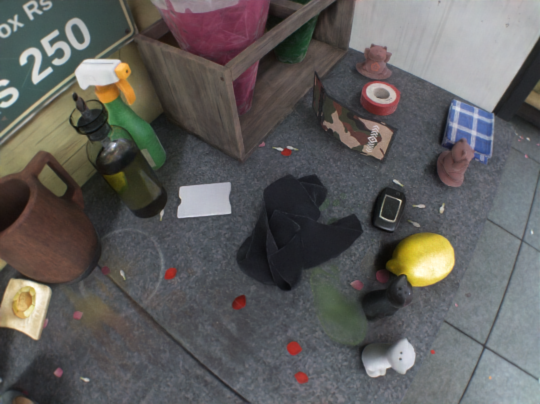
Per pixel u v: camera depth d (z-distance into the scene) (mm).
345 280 455
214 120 500
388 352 321
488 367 1051
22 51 340
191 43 415
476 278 1228
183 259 479
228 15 372
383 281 449
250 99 582
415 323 419
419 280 402
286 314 435
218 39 405
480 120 574
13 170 424
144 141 496
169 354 411
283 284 442
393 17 765
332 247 463
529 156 1533
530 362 1041
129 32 462
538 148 1560
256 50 416
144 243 494
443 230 487
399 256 417
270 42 432
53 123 448
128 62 507
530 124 1651
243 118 598
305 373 395
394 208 493
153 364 404
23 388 380
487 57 682
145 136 493
